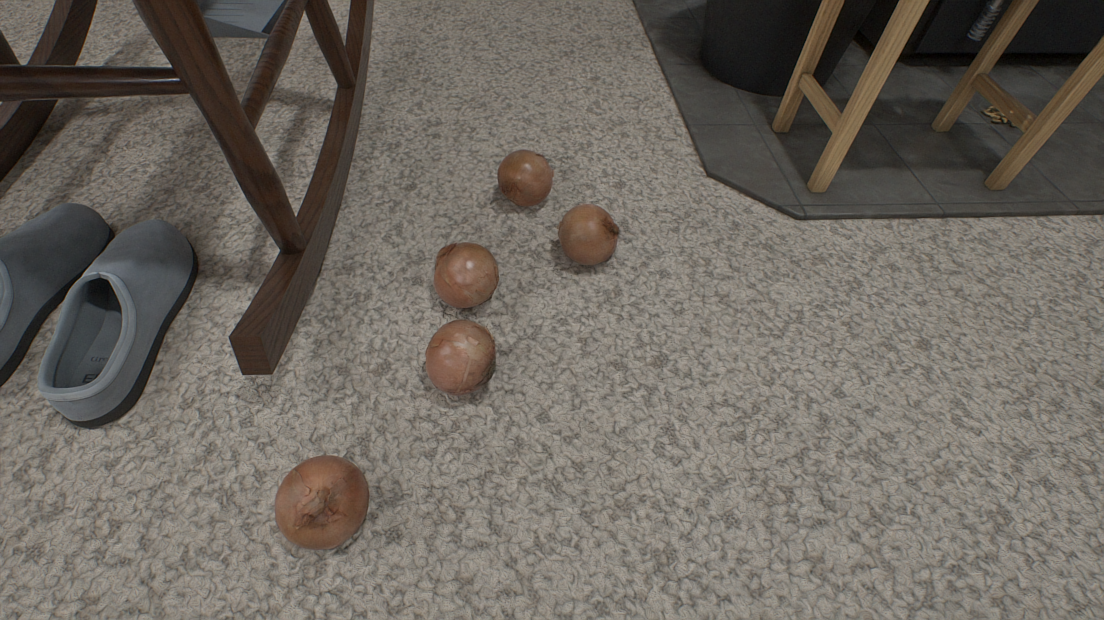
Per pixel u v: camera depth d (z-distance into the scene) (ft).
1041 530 1.612
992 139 2.868
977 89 2.655
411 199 2.502
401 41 3.487
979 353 2.021
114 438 1.732
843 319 2.111
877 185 2.592
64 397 1.633
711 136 2.816
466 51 3.417
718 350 2.005
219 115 1.519
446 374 1.702
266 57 1.906
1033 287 2.242
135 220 2.378
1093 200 2.559
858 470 1.721
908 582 1.514
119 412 1.758
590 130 2.887
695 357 1.983
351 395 1.853
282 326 1.763
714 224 2.440
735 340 2.035
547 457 1.729
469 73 3.242
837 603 1.477
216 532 1.558
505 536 1.573
